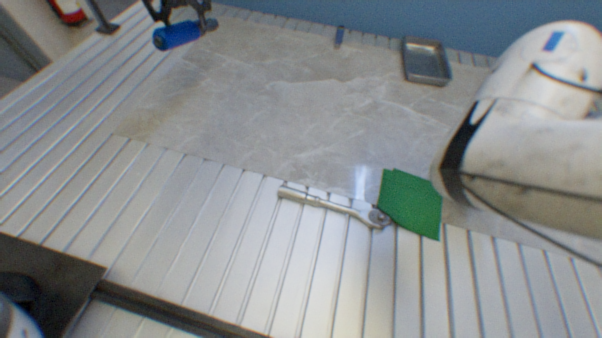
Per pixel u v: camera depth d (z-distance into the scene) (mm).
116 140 629
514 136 227
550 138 201
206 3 526
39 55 1584
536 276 496
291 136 665
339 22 981
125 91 730
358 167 620
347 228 539
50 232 498
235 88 761
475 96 298
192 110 699
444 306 457
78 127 646
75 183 556
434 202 571
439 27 900
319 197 543
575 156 182
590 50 244
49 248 444
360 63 868
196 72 794
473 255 513
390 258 500
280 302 447
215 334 391
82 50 828
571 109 241
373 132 689
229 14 1012
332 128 689
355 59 880
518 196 215
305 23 1004
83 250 479
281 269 478
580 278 498
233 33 933
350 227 532
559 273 501
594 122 193
